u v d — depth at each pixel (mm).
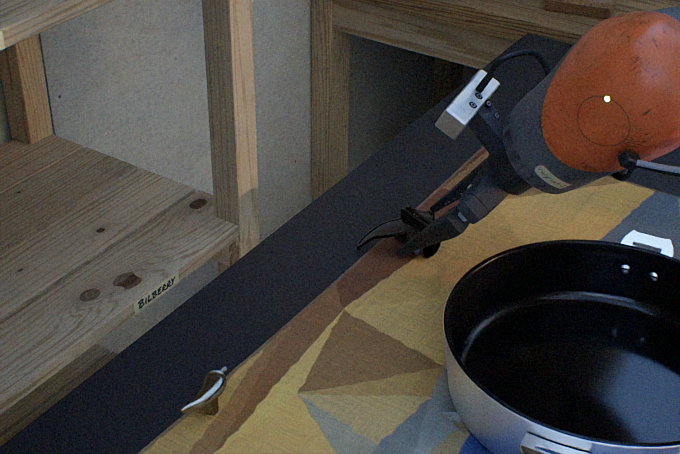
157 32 1712
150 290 1224
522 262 1090
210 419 972
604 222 1250
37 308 1192
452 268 1171
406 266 1173
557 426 964
